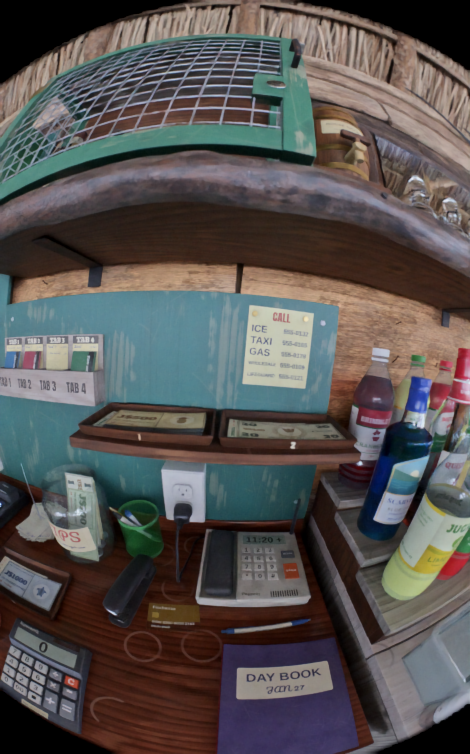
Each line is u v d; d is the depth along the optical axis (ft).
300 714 0.243
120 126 0.884
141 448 0.877
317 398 1.350
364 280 1.241
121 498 1.414
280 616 0.876
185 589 1.021
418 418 1.228
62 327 1.154
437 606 0.506
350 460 0.953
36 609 0.517
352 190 0.484
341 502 1.224
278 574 1.089
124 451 0.876
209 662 0.575
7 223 0.422
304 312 1.235
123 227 0.730
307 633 0.750
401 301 1.416
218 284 1.336
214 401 1.312
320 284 1.360
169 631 0.723
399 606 0.595
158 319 1.199
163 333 1.216
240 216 0.692
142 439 0.913
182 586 1.039
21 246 0.644
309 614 0.874
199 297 1.191
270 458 0.920
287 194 0.517
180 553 1.297
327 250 0.909
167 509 1.296
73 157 0.414
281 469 1.432
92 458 1.339
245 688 0.416
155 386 1.273
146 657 0.533
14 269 0.893
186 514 1.186
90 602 0.750
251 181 0.486
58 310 1.129
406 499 0.894
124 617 0.719
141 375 1.254
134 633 0.656
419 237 0.546
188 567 1.191
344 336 1.430
